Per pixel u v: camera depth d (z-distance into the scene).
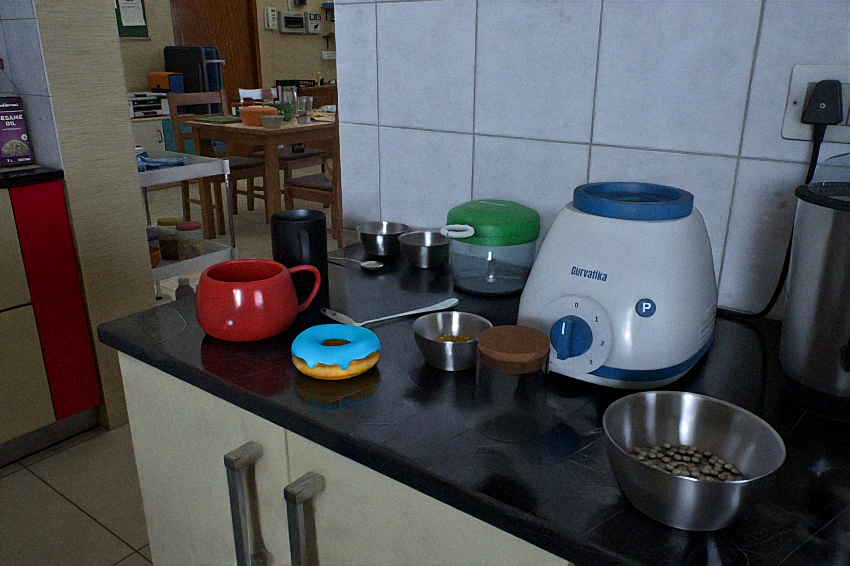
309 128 4.015
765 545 0.485
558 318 0.692
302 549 0.690
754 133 0.847
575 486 0.550
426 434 0.623
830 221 0.596
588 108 0.967
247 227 4.776
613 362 0.671
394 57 1.146
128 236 2.160
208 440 0.816
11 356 1.960
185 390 0.817
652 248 0.665
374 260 1.127
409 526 0.634
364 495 0.662
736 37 0.830
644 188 0.777
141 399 0.892
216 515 0.854
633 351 0.663
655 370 0.667
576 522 0.508
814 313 0.628
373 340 0.741
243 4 6.922
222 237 4.527
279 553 0.787
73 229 2.024
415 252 1.069
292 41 7.420
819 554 0.476
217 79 6.073
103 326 0.862
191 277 3.745
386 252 1.148
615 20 0.911
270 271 0.874
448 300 0.933
